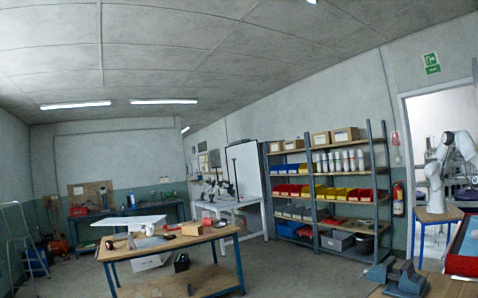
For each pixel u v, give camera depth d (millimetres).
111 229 4280
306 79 3576
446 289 612
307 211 3427
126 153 4588
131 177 4611
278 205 4146
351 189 2853
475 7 1245
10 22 983
